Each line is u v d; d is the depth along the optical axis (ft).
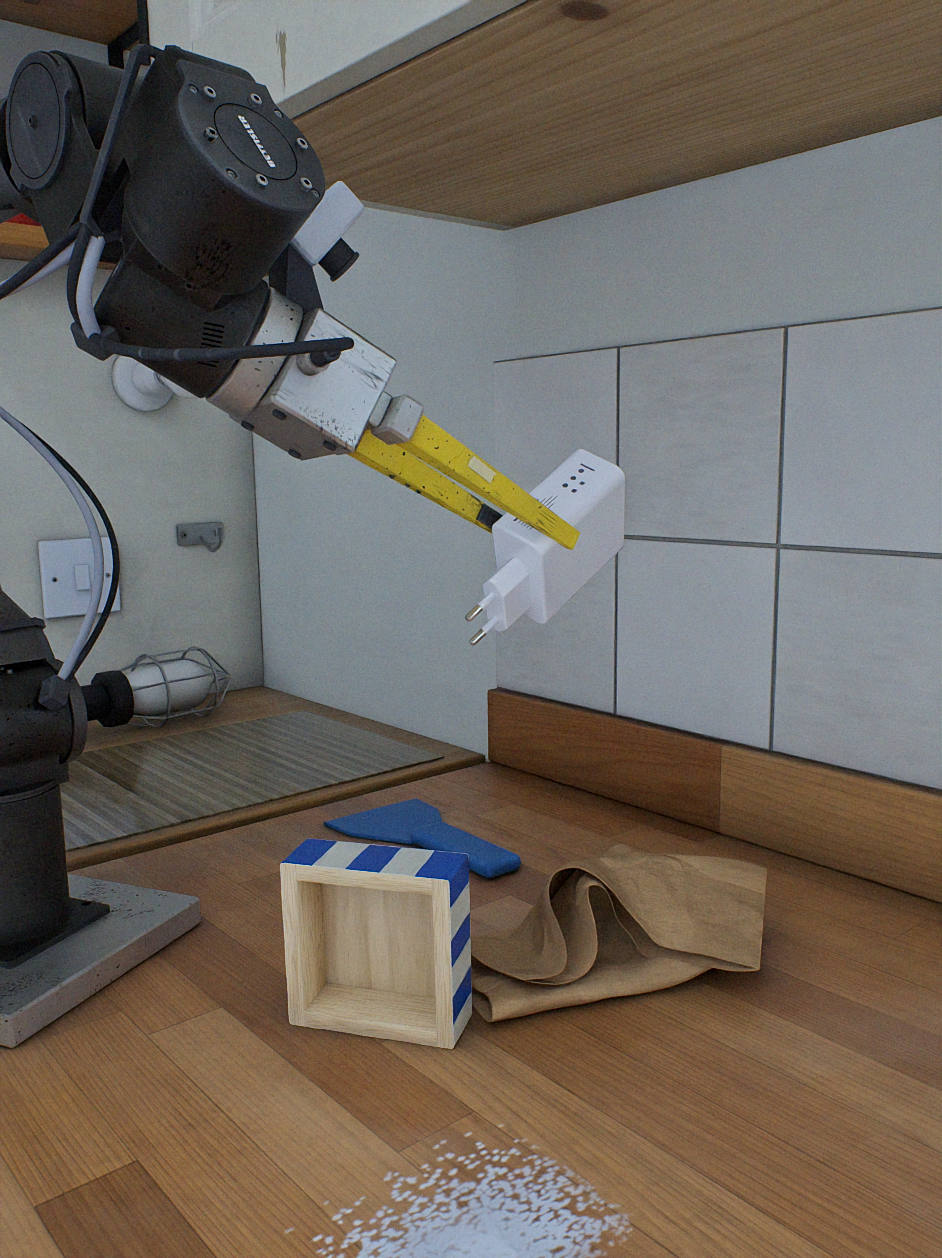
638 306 2.645
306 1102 1.529
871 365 2.166
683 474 2.570
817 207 2.242
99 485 3.850
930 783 2.178
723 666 2.547
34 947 1.878
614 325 2.712
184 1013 1.783
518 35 1.604
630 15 1.538
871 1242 1.241
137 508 3.954
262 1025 1.741
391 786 3.087
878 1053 1.631
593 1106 1.509
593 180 2.451
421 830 2.532
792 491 2.344
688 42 1.641
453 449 1.488
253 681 4.365
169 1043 1.691
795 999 1.796
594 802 2.838
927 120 2.044
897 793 2.204
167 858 2.485
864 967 1.904
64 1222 1.295
